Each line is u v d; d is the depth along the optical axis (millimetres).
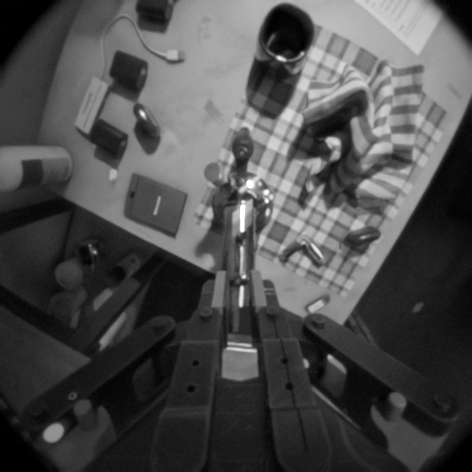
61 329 589
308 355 99
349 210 489
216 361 80
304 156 466
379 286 1324
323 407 67
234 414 66
